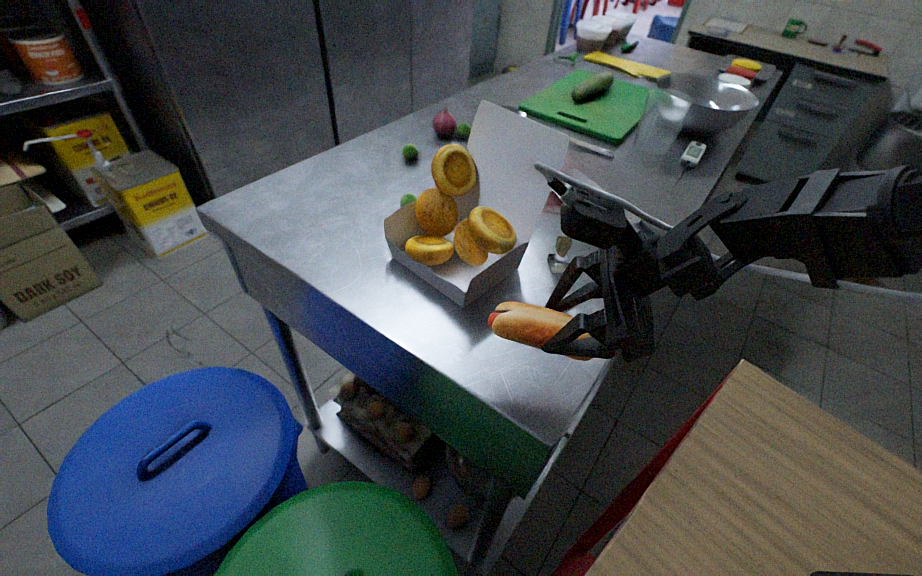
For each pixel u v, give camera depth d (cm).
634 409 152.4
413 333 55.8
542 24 346.1
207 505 67.1
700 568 36.2
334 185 78.6
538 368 53.5
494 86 120.4
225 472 70.7
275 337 90.9
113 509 65.6
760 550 37.6
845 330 189.6
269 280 72.9
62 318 159.8
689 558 36.7
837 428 47.0
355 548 64.5
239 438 74.9
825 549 38.1
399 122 99.3
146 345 154.5
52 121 159.6
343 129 233.6
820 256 29.1
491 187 65.5
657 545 37.2
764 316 191.6
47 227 149.0
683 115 102.1
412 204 64.7
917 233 24.6
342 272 62.7
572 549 106.7
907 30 235.9
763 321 189.3
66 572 106.3
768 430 46.1
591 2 637.0
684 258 34.5
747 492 41.1
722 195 34.6
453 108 107.4
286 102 196.5
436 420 64.2
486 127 63.5
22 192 153.8
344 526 66.6
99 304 165.8
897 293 28.2
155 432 74.2
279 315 80.2
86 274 165.9
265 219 70.0
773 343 180.5
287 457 74.5
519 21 355.4
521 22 354.9
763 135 256.1
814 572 36.3
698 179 91.7
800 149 249.4
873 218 25.0
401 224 64.6
